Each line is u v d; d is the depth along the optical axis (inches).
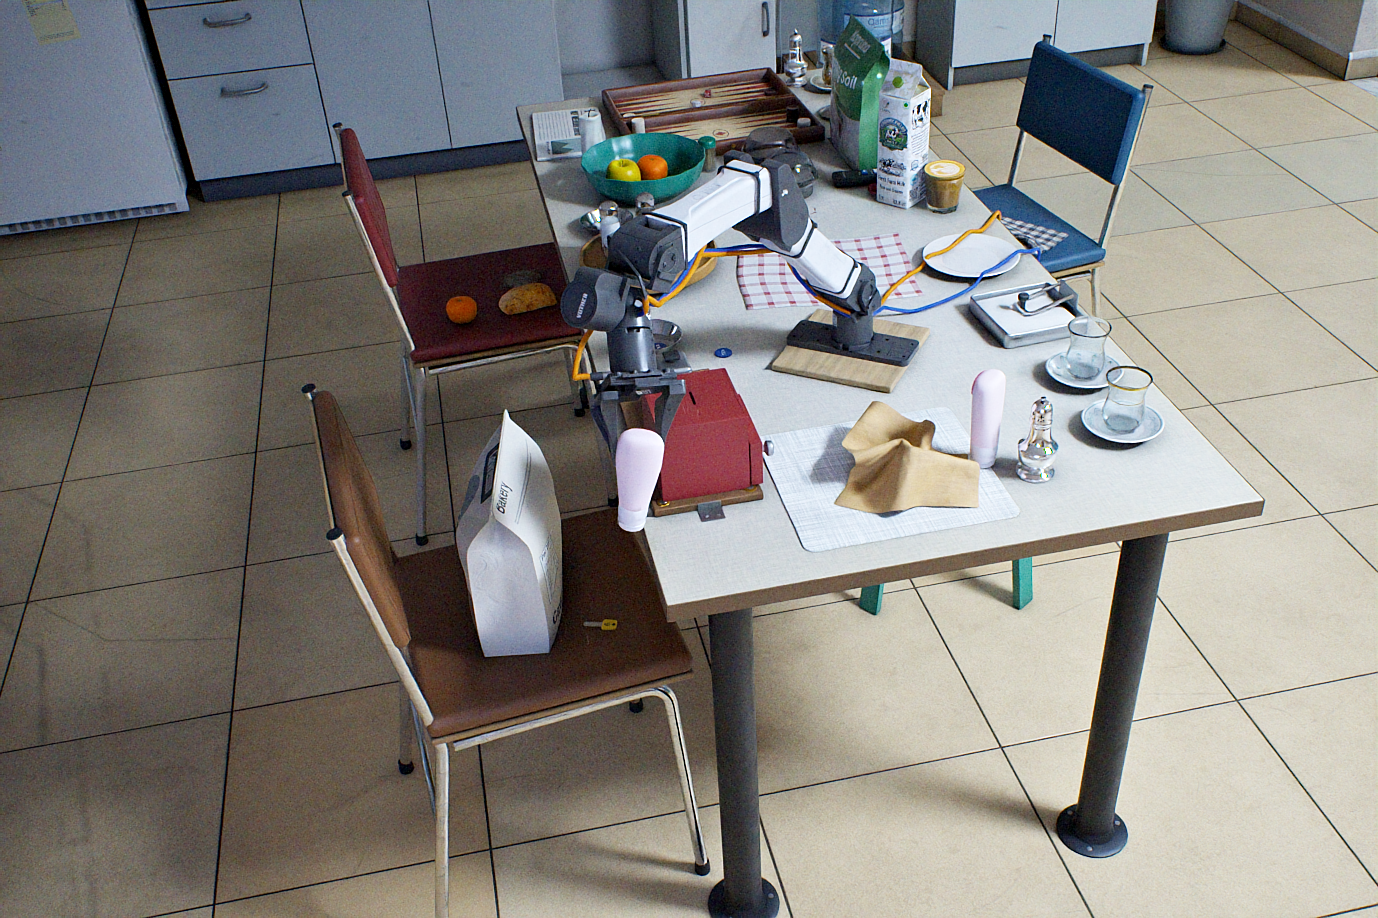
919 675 101.93
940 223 97.86
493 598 76.01
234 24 166.85
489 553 73.88
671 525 70.51
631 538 86.57
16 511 125.40
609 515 88.62
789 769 95.06
